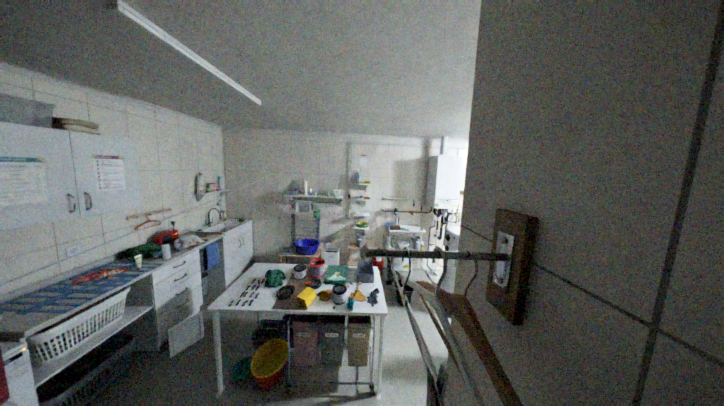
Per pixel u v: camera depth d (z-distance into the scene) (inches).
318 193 145.44
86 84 66.14
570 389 8.57
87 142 60.27
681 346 5.67
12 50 46.62
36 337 49.01
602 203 7.65
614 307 7.22
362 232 150.06
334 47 41.27
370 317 68.03
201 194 114.16
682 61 5.79
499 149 13.34
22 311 49.48
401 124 105.71
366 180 145.36
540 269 10.16
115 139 67.44
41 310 50.17
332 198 146.21
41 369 50.64
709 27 5.33
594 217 7.90
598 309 7.68
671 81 6.00
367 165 144.05
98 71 56.80
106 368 67.63
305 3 30.43
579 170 8.49
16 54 48.45
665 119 6.10
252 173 142.21
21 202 48.28
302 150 141.33
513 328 11.74
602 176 7.68
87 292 57.92
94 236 71.06
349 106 79.68
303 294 63.56
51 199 53.28
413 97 66.82
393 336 90.70
